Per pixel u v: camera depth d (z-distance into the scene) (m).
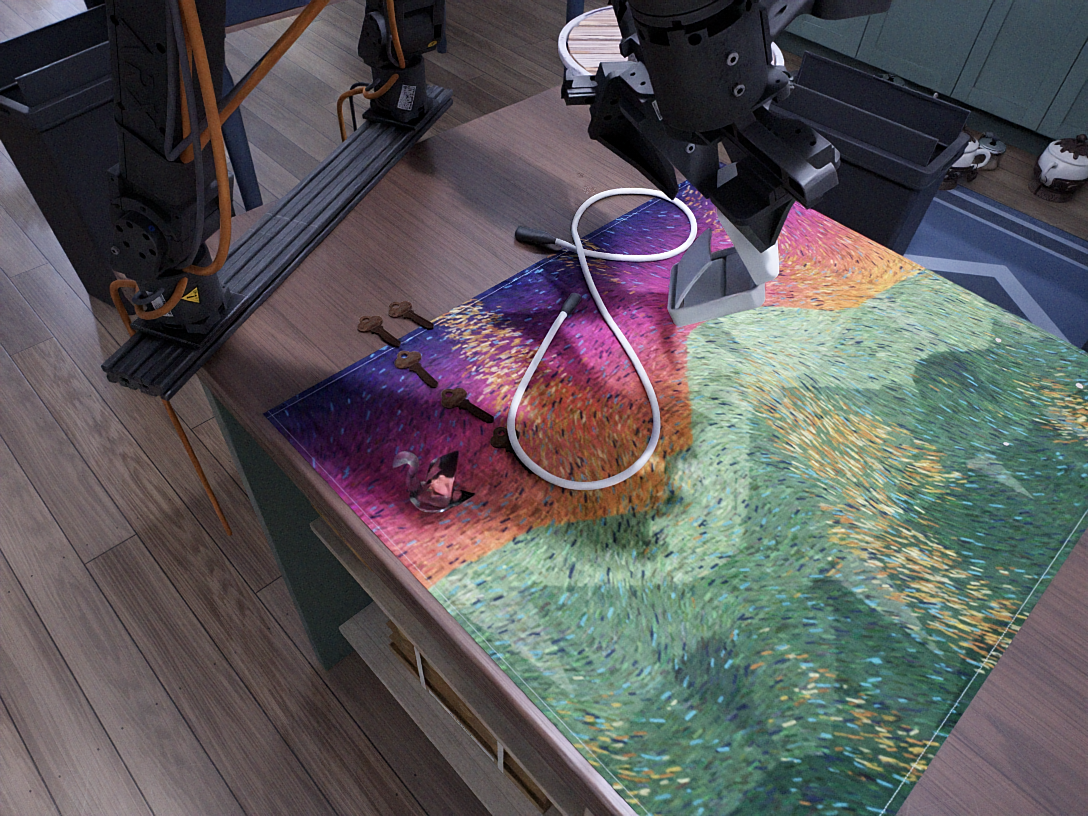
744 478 0.608
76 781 1.281
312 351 0.679
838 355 0.707
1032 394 0.686
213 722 1.355
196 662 1.425
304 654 1.445
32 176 1.777
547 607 0.526
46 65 1.757
